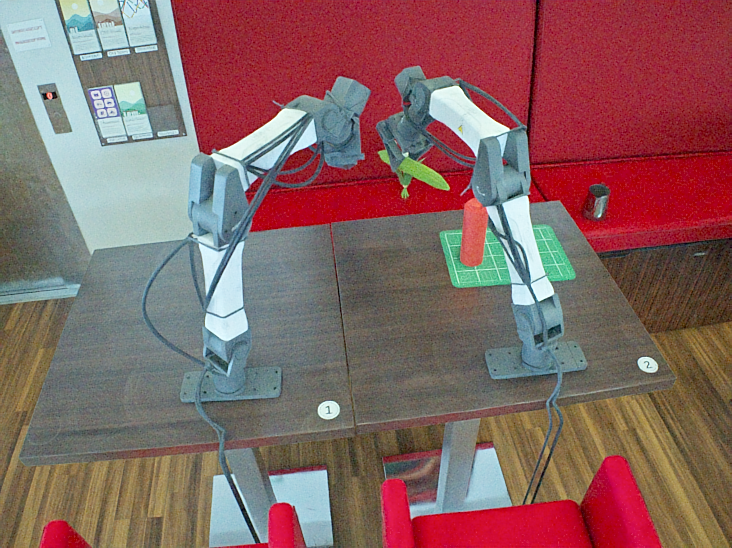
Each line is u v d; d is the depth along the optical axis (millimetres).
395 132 1259
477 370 1110
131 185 2419
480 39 2034
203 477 2086
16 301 2900
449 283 1309
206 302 950
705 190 2165
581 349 1137
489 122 1008
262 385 1091
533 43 2077
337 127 981
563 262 1345
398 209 2136
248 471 1608
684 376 2338
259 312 1262
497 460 2082
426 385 1088
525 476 2035
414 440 2181
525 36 2046
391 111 2149
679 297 2394
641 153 2363
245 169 849
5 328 2742
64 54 2011
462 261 1352
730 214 2039
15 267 2858
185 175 2422
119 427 1035
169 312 1273
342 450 2160
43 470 2111
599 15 2022
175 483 2068
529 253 1018
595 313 1213
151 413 1059
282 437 1018
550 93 2177
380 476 2068
